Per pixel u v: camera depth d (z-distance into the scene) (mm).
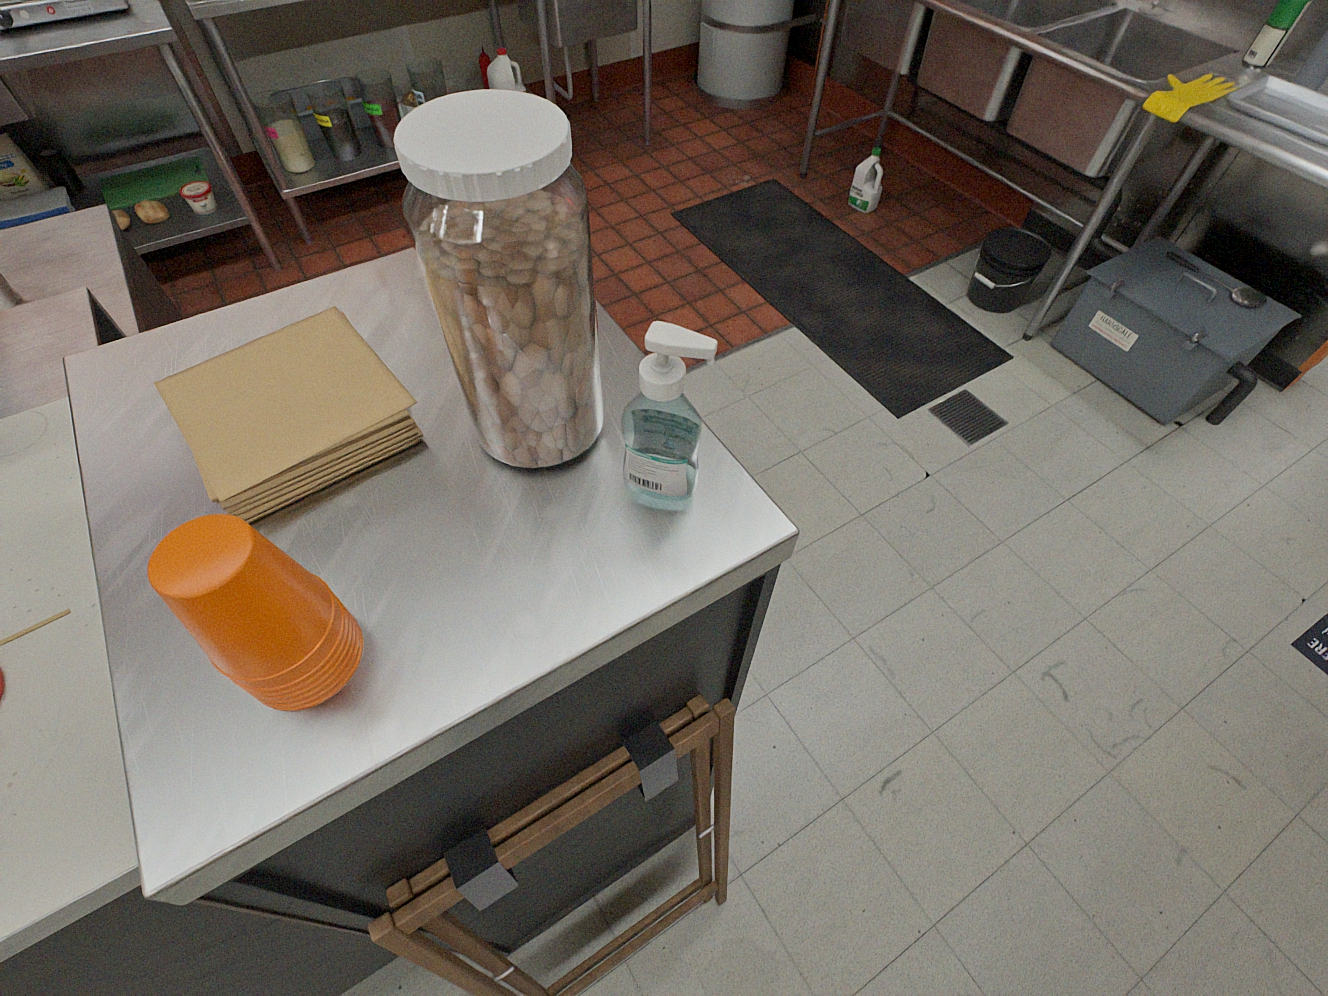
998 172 3083
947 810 1632
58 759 628
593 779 771
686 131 3611
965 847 1585
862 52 2734
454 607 528
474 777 615
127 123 2830
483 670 498
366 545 560
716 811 1068
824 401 2439
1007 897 1526
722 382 2489
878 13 2594
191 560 381
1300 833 1613
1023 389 2489
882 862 1564
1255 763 1707
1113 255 2497
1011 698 1798
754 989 1420
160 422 637
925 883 1540
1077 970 1447
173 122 2909
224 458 554
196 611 378
